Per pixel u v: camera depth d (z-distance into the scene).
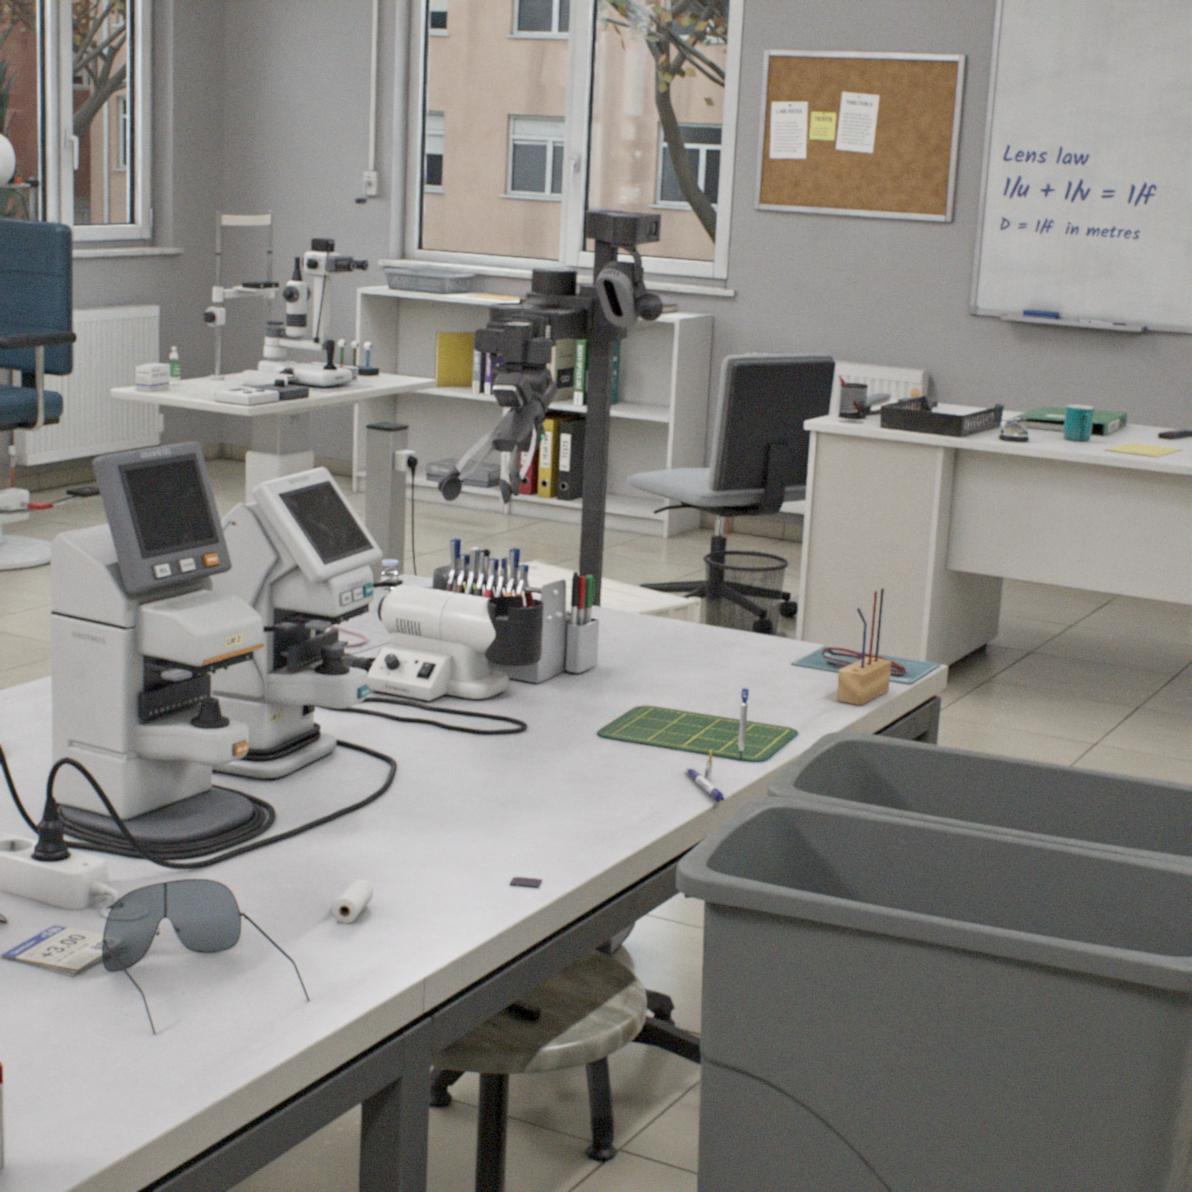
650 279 8.479
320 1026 1.860
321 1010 1.894
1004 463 5.971
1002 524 6.005
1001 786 2.380
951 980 1.884
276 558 2.484
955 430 5.903
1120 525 5.841
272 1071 1.774
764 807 2.158
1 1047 1.788
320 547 2.477
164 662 2.273
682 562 7.736
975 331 7.757
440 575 3.096
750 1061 1.984
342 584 2.497
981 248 7.676
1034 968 1.853
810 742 2.811
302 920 2.103
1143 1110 1.848
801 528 8.223
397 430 6.824
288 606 2.509
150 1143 1.638
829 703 3.011
